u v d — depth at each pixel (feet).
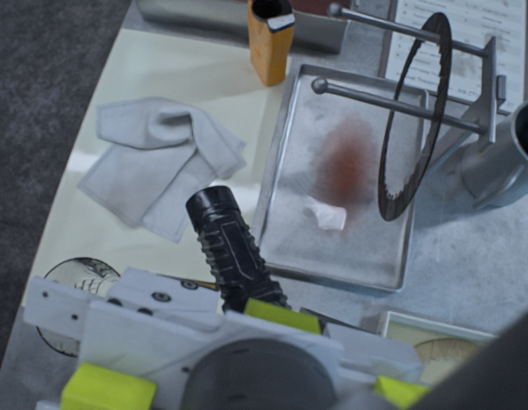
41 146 5.148
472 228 1.863
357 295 1.784
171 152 1.925
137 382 0.530
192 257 1.818
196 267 1.807
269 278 0.864
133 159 1.933
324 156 1.937
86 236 1.841
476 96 2.031
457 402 0.207
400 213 1.192
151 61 2.081
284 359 0.485
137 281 0.613
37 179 5.029
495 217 1.877
